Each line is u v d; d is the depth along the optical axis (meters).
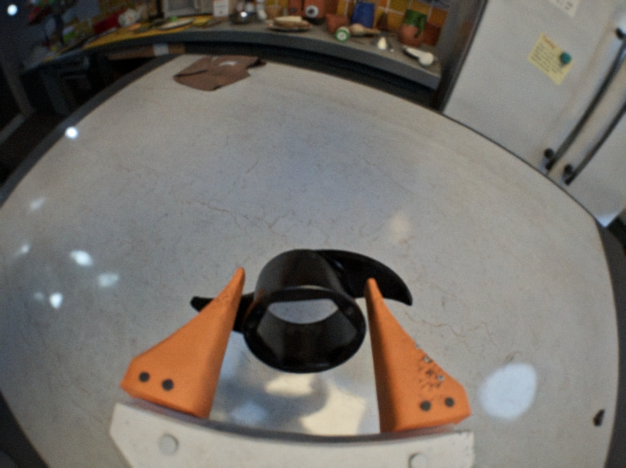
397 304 0.272
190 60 0.609
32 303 0.200
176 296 0.250
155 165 0.350
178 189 0.328
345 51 0.692
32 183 0.310
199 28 0.786
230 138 0.394
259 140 0.396
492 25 0.382
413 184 0.377
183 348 0.080
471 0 0.511
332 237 0.310
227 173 0.351
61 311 0.209
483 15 0.376
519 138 0.590
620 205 0.455
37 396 0.137
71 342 0.193
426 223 0.338
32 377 0.148
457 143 0.470
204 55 0.634
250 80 0.523
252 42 0.762
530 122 0.529
